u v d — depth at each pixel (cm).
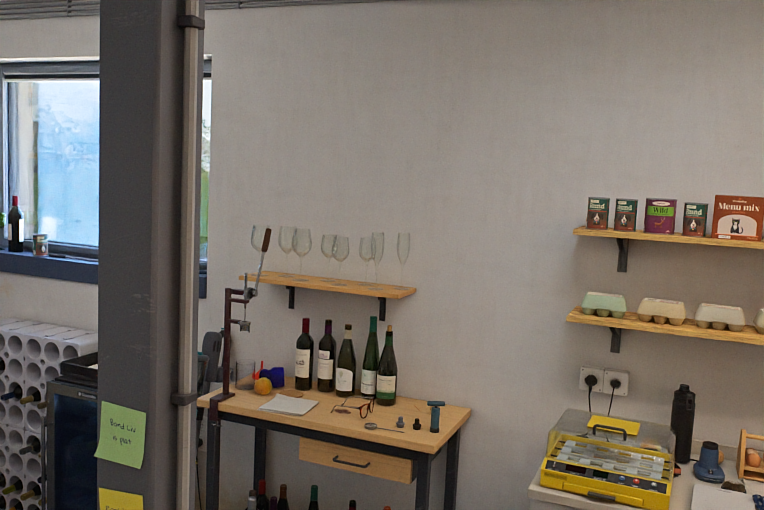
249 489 339.7
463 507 298.9
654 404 266.3
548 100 272.0
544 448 283.6
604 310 253.0
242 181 327.1
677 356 261.9
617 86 262.1
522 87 275.3
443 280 294.0
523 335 283.1
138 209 94.9
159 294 95.9
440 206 291.9
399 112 295.3
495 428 290.7
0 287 392.2
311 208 314.6
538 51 271.9
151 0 91.3
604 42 262.6
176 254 98.4
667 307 244.7
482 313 288.8
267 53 316.6
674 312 243.4
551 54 270.1
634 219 248.5
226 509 345.9
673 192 257.8
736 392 255.3
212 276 337.7
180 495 101.5
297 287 320.6
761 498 217.8
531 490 225.0
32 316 384.7
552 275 276.8
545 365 280.8
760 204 230.6
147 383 96.7
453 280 292.3
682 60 253.1
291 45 311.8
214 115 329.9
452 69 285.2
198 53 99.0
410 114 293.5
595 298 254.2
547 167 274.2
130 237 95.8
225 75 325.9
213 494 294.6
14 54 374.2
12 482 369.9
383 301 304.7
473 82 282.4
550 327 278.8
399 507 310.2
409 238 298.2
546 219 275.9
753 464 238.7
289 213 319.0
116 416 99.2
